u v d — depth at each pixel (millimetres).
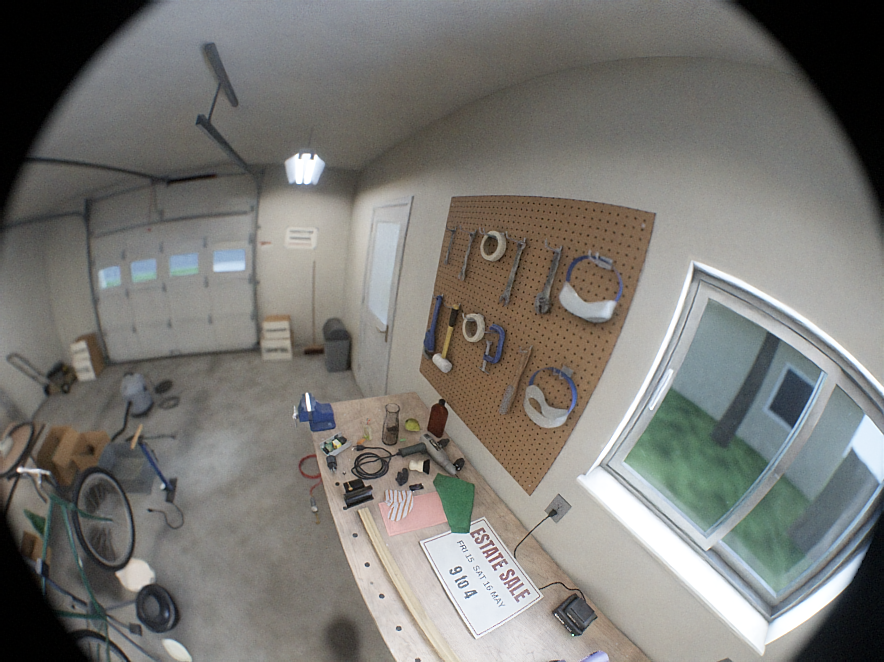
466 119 955
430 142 1258
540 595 601
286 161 1262
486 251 918
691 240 373
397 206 1726
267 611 783
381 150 1901
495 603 579
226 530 1121
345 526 763
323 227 2998
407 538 777
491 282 952
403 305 1719
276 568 1055
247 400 2311
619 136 436
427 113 1095
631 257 501
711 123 205
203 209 1973
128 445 1030
